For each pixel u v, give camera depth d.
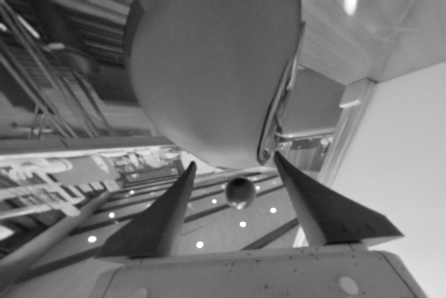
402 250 0.330
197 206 4.642
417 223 0.290
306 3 0.097
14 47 0.830
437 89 0.213
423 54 0.176
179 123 0.055
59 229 3.128
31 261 2.370
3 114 1.793
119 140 0.770
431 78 0.213
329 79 0.890
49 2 0.612
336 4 0.100
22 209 1.151
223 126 0.053
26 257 2.327
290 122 1.121
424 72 0.216
